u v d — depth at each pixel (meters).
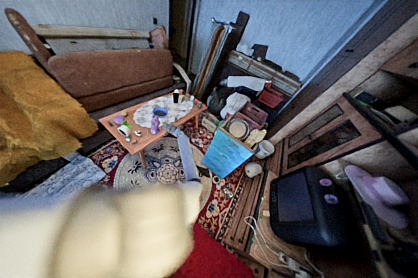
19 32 0.680
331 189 0.774
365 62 0.948
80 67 0.927
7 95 0.796
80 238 0.117
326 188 0.766
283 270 0.763
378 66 0.921
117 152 1.397
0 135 0.718
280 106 2.196
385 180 0.594
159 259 0.134
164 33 1.451
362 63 0.961
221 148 1.173
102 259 0.118
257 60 2.084
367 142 0.681
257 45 2.129
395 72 0.762
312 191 0.739
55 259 0.109
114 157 1.350
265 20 1.897
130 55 1.190
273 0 1.706
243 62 2.151
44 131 0.811
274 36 1.965
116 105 1.380
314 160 0.997
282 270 0.762
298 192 0.832
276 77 1.931
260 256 0.783
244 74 2.191
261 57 2.126
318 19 1.588
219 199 1.390
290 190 0.910
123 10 1.355
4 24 0.804
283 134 1.803
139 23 1.583
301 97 1.737
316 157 0.996
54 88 0.894
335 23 1.527
